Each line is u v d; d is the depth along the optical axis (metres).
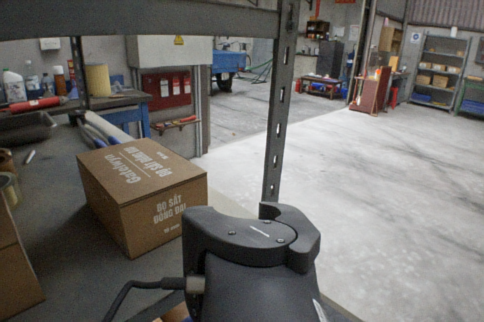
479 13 5.003
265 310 0.102
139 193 0.356
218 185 2.415
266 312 0.101
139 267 0.365
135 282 0.152
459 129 4.567
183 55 2.196
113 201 0.345
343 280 1.508
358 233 1.895
